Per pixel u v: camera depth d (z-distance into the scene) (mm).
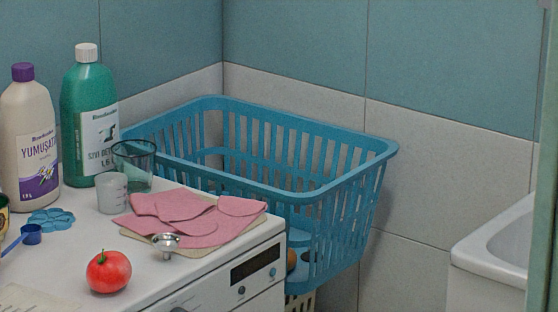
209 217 2513
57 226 2469
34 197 2526
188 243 2414
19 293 2250
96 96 2584
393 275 3064
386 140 2870
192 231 2447
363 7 2890
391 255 3050
